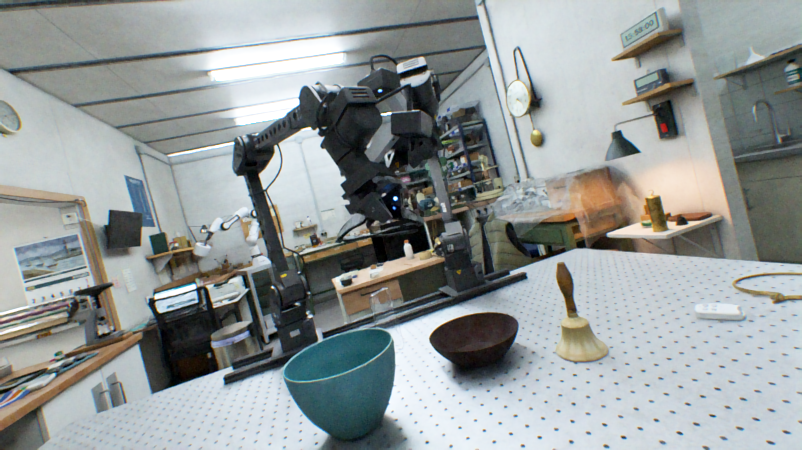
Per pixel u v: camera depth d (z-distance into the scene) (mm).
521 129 2597
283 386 762
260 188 947
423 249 3483
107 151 3366
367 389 482
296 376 572
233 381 860
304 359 602
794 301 582
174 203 4782
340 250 4899
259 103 3987
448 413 519
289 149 5444
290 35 2783
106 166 3273
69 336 2655
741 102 2803
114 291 2873
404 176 5565
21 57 2269
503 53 2569
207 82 3188
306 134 5519
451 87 5096
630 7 1639
